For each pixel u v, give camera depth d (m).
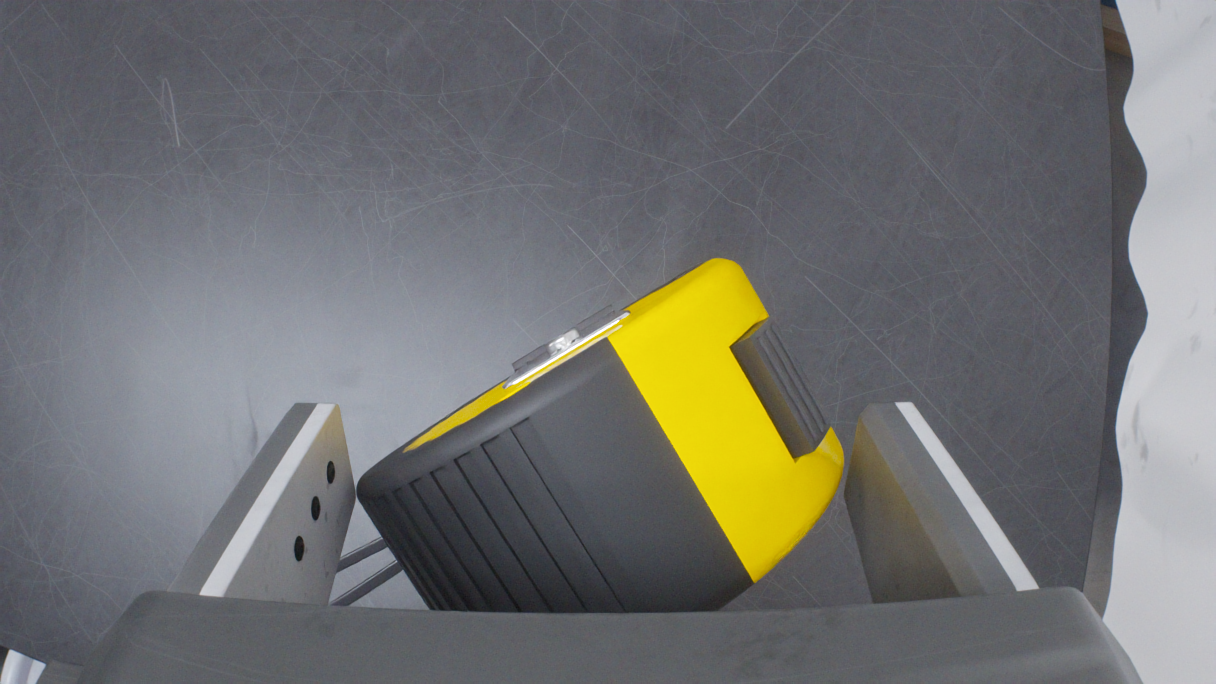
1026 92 0.362
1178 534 0.281
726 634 0.070
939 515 0.103
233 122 0.356
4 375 0.337
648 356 0.118
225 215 0.349
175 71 0.361
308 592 0.117
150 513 0.328
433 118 0.356
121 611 0.321
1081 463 0.334
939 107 0.359
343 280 0.345
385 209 0.350
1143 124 0.347
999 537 0.097
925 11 0.368
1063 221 0.351
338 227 0.348
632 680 0.066
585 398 0.115
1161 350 0.316
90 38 0.365
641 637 0.070
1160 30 0.339
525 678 0.066
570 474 0.115
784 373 0.128
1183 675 0.252
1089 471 0.333
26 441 0.332
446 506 0.120
